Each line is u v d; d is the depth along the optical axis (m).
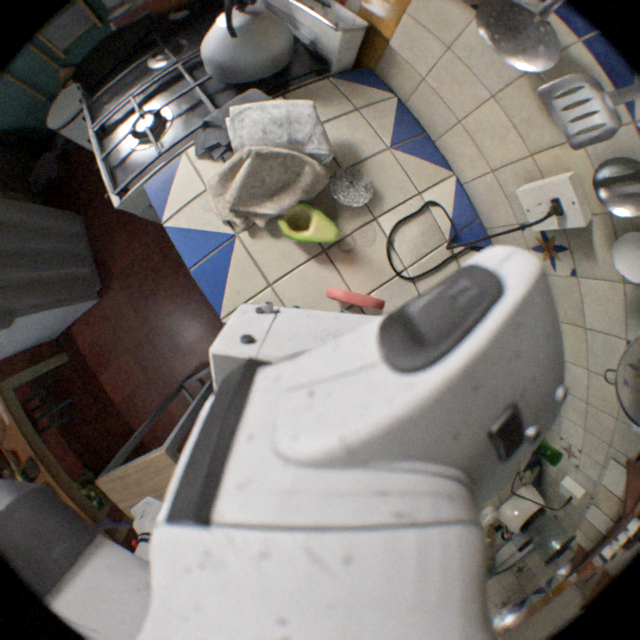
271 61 0.325
